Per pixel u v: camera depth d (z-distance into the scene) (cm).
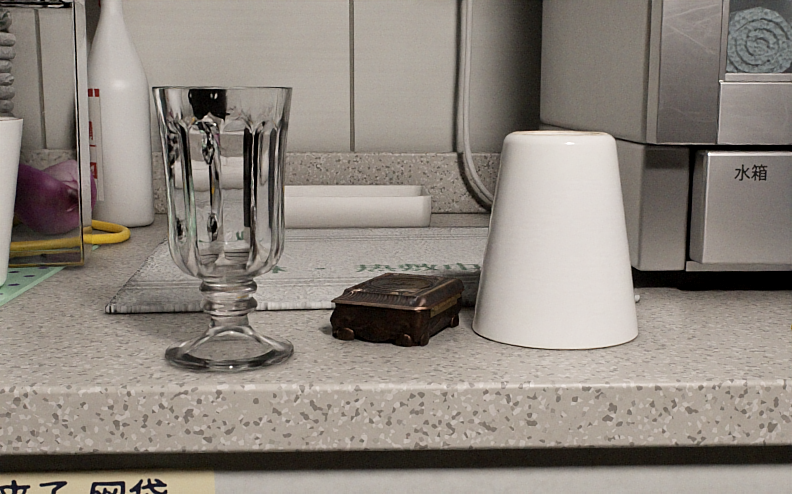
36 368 44.3
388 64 98.5
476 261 69.4
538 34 98.7
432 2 97.7
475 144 100.2
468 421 42.6
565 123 82.0
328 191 96.0
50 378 42.8
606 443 43.1
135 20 96.7
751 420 43.2
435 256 71.4
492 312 49.4
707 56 56.2
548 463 44.7
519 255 48.3
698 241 58.7
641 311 56.1
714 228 58.2
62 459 43.6
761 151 57.8
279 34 97.6
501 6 98.1
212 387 42.0
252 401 42.0
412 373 43.8
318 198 86.3
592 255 47.8
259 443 42.4
